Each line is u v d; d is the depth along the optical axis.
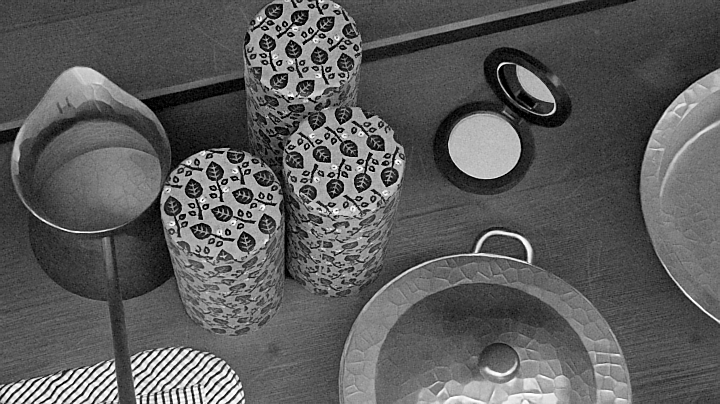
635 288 0.750
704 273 0.749
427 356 0.674
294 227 0.672
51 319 0.744
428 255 0.757
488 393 0.661
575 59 0.801
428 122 0.787
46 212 0.763
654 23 0.810
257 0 0.782
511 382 0.663
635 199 0.769
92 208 0.764
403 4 0.780
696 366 0.734
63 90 0.696
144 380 0.726
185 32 0.774
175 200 0.626
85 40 0.772
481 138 0.775
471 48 0.804
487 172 0.768
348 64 0.652
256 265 0.637
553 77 0.730
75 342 0.740
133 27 0.775
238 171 0.632
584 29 0.808
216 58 0.768
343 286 0.726
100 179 0.770
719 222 0.760
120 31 0.774
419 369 0.673
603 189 0.771
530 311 0.691
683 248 0.754
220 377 0.726
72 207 0.764
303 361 0.735
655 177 0.733
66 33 0.774
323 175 0.631
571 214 0.766
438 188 0.772
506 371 0.641
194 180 0.630
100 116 0.707
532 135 0.774
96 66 0.766
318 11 0.662
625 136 0.783
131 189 0.768
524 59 0.733
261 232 0.621
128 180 0.770
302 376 0.732
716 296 0.744
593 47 0.804
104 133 0.740
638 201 0.769
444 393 0.664
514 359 0.643
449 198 0.770
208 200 0.626
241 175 0.631
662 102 0.791
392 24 0.776
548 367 0.670
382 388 0.689
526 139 0.774
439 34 0.779
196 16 0.778
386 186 0.629
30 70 0.766
